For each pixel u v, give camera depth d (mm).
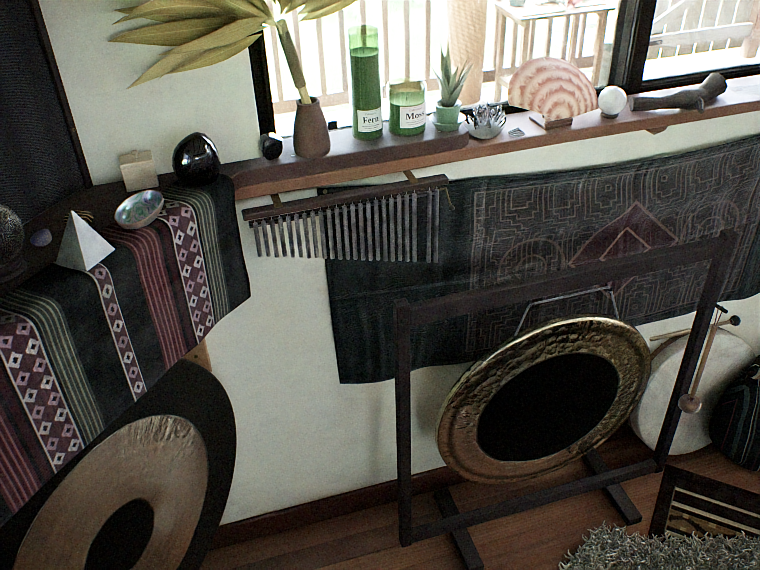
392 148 1451
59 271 1131
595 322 1718
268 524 2083
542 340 1700
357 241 1602
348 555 2053
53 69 1211
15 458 1071
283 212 1404
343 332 1746
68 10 1182
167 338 1314
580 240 1804
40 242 1182
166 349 1320
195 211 1287
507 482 2044
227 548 2086
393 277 1692
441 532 2047
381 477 2131
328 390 1861
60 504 1255
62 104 1247
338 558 2047
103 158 1343
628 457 2293
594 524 2102
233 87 1337
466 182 1591
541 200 1694
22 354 1032
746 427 2100
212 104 1344
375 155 1449
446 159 1507
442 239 1664
